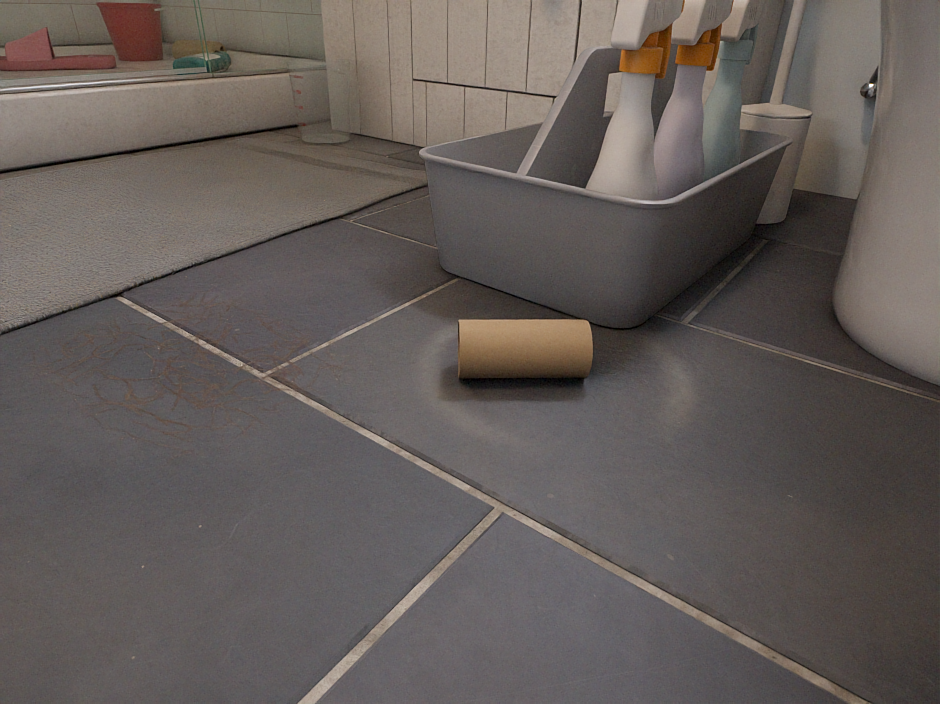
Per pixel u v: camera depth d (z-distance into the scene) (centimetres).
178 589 29.6
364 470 37.5
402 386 45.7
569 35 92.7
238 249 68.2
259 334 52.0
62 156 98.9
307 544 32.3
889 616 29.5
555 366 44.8
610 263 51.0
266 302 57.4
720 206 59.3
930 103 42.1
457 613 28.9
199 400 43.3
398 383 46.0
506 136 70.6
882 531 34.3
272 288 60.2
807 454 40.1
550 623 28.6
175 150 108.2
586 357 44.7
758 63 90.3
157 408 42.4
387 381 46.2
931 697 26.0
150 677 25.8
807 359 51.4
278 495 35.4
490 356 44.2
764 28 87.1
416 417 42.3
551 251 54.4
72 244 67.4
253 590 29.7
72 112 98.1
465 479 37.2
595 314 54.6
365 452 38.9
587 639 27.9
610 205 48.5
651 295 53.7
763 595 30.3
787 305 60.3
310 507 34.6
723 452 40.0
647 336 53.8
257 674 26.1
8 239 68.1
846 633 28.6
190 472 36.8
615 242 49.8
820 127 94.9
